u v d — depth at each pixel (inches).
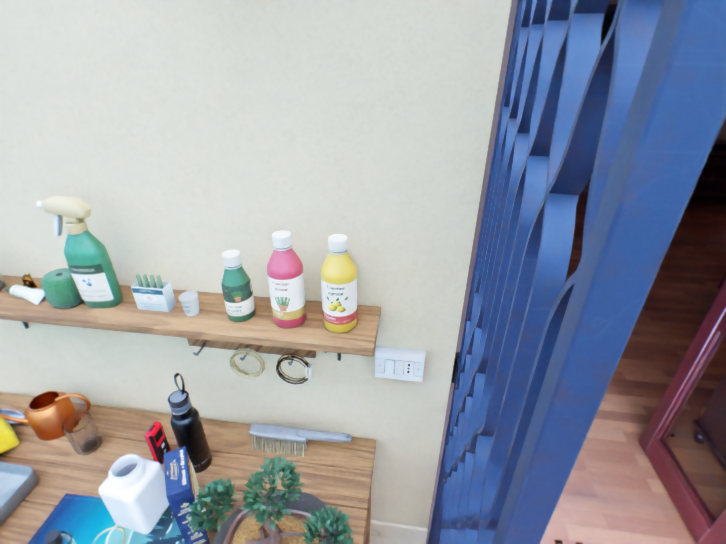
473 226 30.98
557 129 11.35
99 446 43.48
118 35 27.74
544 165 14.90
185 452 33.59
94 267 33.26
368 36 25.63
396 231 32.10
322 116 28.49
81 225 32.18
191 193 33.02
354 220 32.15
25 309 35.19
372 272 34.32
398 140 28.57
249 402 45.06
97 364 45.52
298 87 27.76
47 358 46.26
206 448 40.55
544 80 14.74
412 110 27.45
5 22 28.38
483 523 15.23
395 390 40.90
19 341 45.46
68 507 37.72
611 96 7.39
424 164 29.15
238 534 32.62
